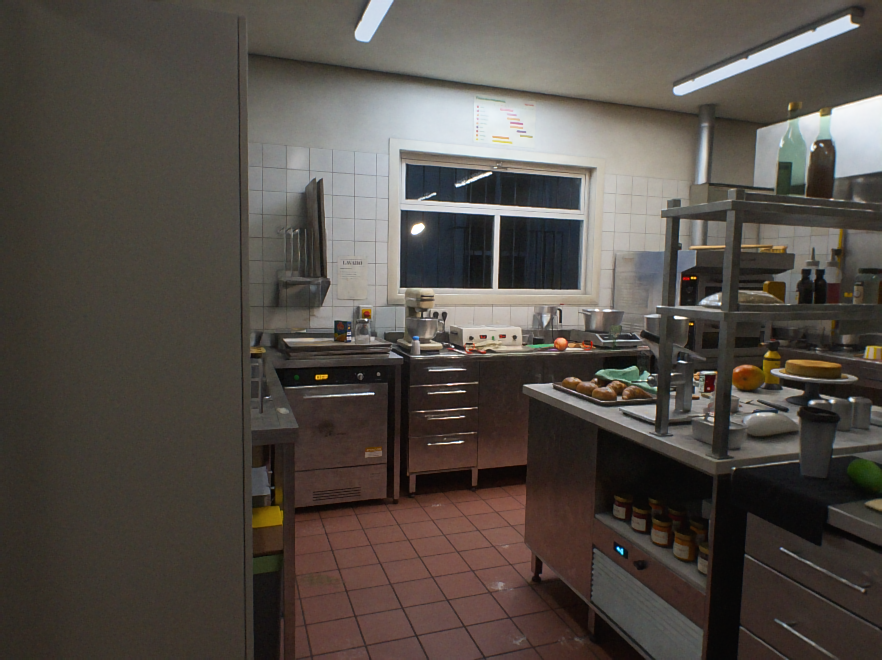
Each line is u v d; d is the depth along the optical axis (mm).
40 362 1234
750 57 3469
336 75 3881
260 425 1914
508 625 2352
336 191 3948
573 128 4496
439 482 3951
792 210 1634
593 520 2201
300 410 3321
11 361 1217
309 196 3674
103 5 1212
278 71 3760
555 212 4610
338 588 2603
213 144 1305
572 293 4723
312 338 3703
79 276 1243
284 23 3224
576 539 2311
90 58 1213
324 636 2258
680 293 4035
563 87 4224
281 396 2334
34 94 1187
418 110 4085
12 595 1258
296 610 2428
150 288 1290
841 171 3510
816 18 3036
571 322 4648
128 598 1335
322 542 3042
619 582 2059
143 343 1296
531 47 3496
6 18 1160
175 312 1311
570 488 2348
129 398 1297
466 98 4191
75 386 1260
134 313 1284
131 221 1266
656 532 1939
